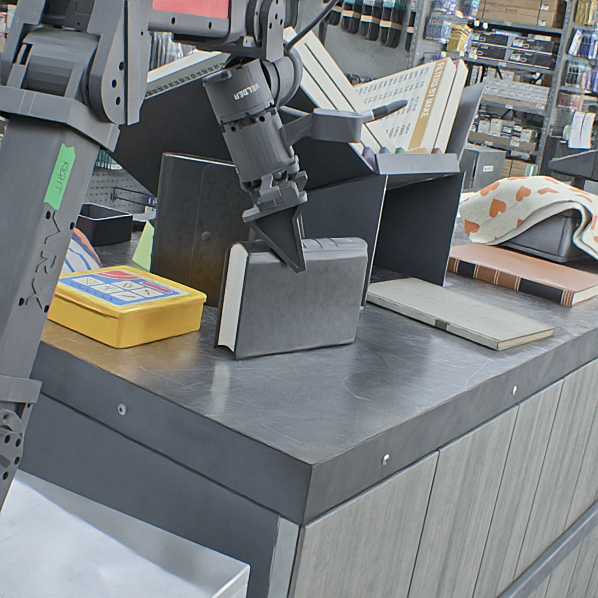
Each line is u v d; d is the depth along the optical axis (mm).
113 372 809
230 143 867
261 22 811
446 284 1323
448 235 1291
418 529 903
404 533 876
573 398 1235
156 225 1035
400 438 805
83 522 728
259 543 737
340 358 941
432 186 1295
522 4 7052
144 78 636
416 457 847
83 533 712
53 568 660
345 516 759
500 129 7306
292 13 6185
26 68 606
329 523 738
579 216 1631
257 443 718
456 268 1419
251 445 721
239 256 871
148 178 1213
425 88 1331
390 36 5715
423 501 892
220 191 1010
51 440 875
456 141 1323
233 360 887
